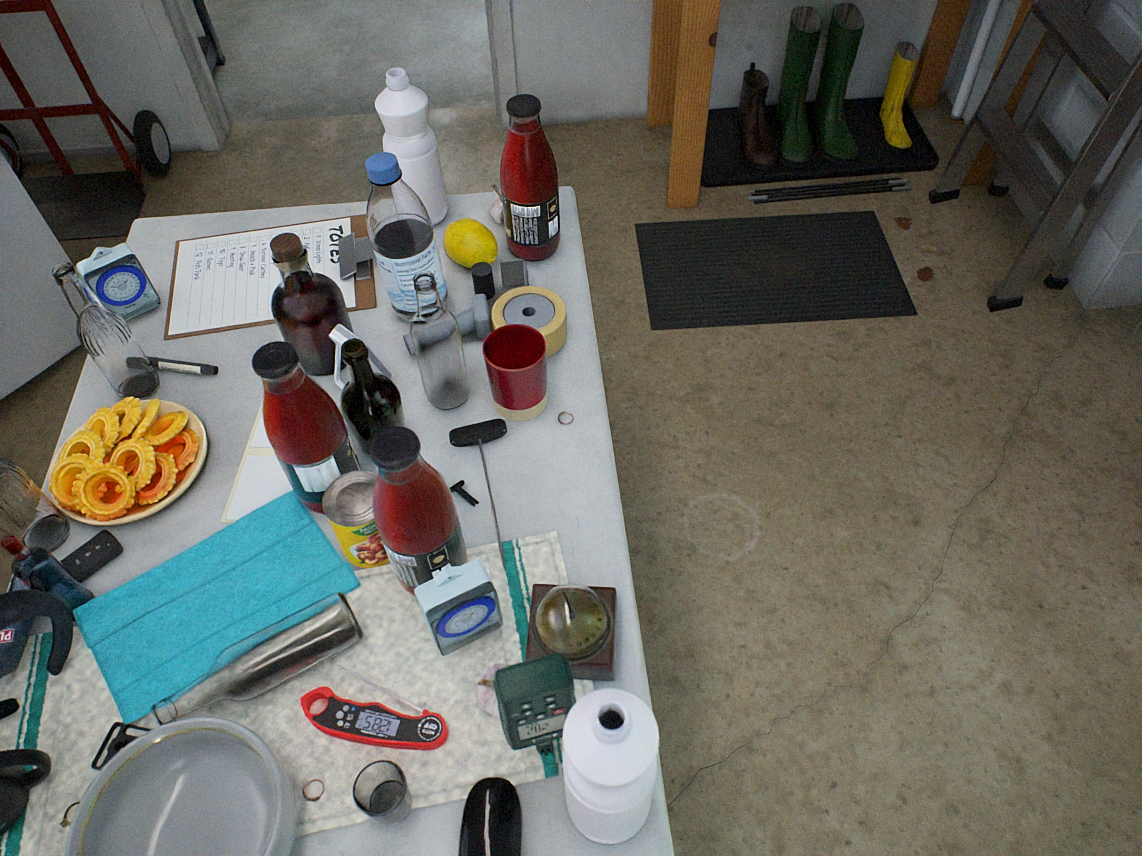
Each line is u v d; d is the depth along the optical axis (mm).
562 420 1176
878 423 2088
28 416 2160
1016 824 1534
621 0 2577
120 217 2626
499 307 1241
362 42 3237
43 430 2131
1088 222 2141
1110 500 1941
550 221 1315
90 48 2544
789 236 2507
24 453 2089
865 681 1699
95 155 2821
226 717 931
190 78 2633
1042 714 1652
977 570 1841
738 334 2278
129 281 1263
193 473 1110
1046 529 1899
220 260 1386
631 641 979
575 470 1125
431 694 942
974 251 2456
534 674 746
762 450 2046
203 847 840
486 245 1318
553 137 2839
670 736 1642
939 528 1906
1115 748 1610
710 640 1758
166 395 1219
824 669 1716
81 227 2601
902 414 2103
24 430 2132
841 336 2266
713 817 1552
